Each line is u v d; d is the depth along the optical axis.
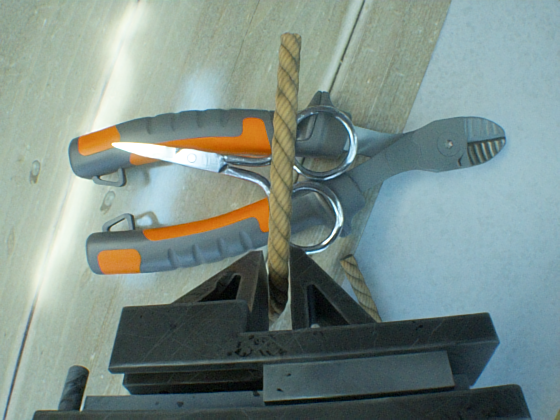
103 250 0.181
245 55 0.197
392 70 0.194
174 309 0.102
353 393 0.086
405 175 0.197
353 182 0.178
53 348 0.211
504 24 0.190
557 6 0.188
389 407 0.081
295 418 0.082
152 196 0.203
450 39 0.192
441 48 0.193
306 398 0.087
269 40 0.196
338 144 0.176
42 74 0.203
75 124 0.203
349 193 0.178
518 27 0.190
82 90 0.202
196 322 0.099
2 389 0.214
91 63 0.201
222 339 0.095
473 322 0.091
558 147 0.193
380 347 0.090
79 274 0.208
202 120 0.179
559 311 0.197
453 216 0.197
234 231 0.179
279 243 0.132
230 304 0.102
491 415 0.077
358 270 0.194
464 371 0.099
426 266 0.199
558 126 0.192
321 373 0.090
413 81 0.194
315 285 0.134
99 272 0.185
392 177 0.198
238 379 0.099
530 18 0.190
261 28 0.196
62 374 0.212
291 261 0.142
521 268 0.197
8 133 0.206
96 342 0.210
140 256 0.181
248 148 0.180
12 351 0.213
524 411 0.077
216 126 0.177
